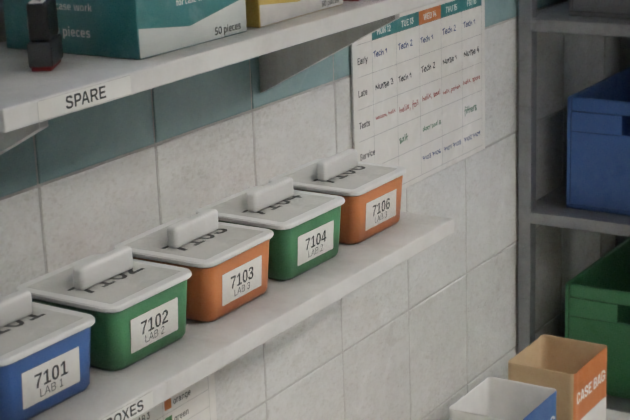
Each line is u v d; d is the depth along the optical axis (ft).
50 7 4.388
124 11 4.496
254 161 6.304
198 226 5.271
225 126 6.084
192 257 5.087
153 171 5.718
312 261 5.627
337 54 6.759
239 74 6.126
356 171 6.111
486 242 8.357
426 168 7.592
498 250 8.507
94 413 4.425
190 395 6.070
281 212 5.572
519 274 8.730
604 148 8.416
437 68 7.563
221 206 5.681
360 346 7.268
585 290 8.708
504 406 7.451
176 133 5.811
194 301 5.109
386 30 7.074
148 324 4.799
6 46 4.841
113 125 5.482
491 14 8.061
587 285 9.012
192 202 5.955
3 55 4.679
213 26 4.797
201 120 5.941
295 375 6.786
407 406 7.775
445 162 7.766
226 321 5.138
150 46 4.545
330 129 6.786
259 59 6.210
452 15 7.633
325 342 6.979
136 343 4.762
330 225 5.686
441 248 7.889
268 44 4.903
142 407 4.557
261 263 5.320
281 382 6.691
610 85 8.937
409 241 5.943
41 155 5.173
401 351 7.642
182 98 5.817
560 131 9.069
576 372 7.933
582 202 8.575
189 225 5.223
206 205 5.705
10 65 4.505
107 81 4.236
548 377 7.516
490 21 8.061
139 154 5.633
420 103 7.453
